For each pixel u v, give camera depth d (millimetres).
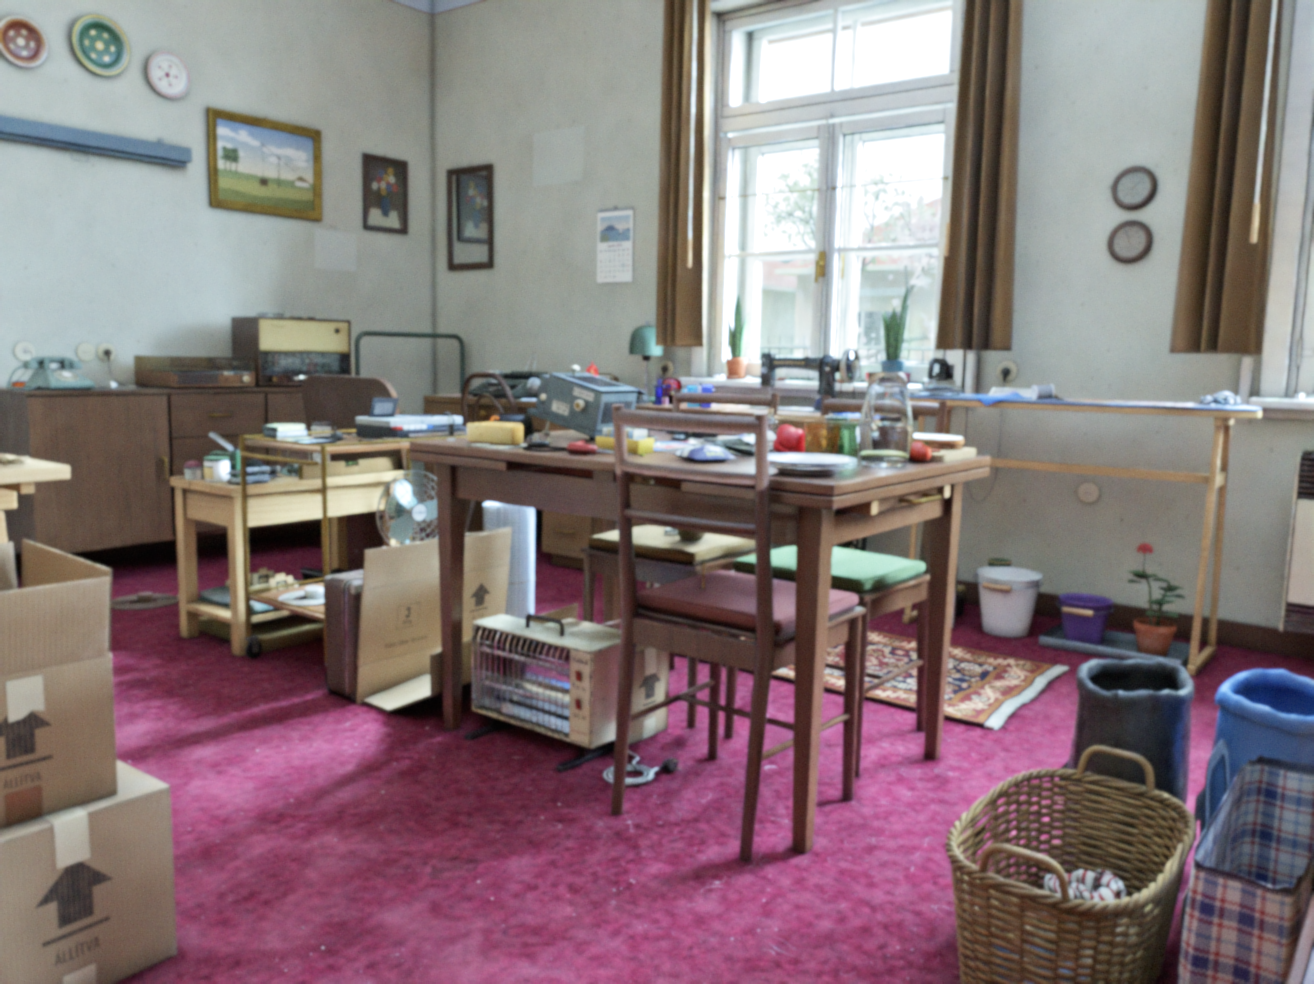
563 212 5504
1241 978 1332
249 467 3563
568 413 2782
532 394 5225
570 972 1695
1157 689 2124
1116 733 1920
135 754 2561
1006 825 1853
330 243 5594
